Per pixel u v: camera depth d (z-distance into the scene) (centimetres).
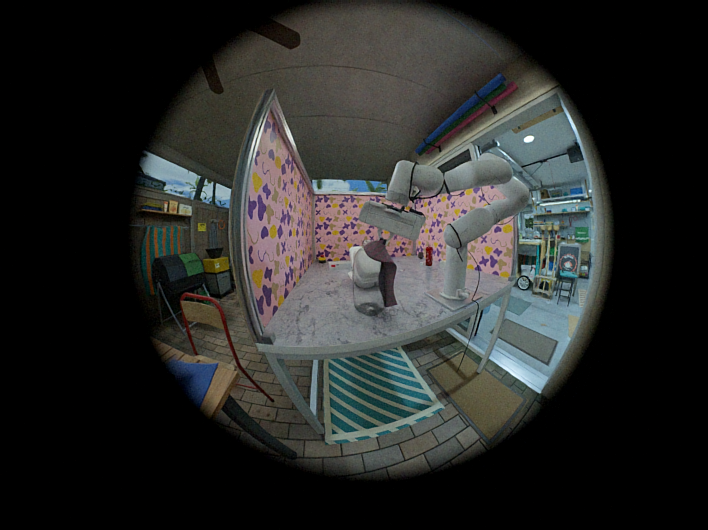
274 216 48.1
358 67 60.0
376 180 320.0
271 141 36.5
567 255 96.6
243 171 22.7
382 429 33.2
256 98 64.7
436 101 90.4
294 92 74.2
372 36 33.7
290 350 26.1
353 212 151.9
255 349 82.5
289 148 54.6
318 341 30.0
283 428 24.8
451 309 41.9
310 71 57.0
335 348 29.3
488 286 55.2
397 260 142.9
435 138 122.5
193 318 30.0
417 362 87.5
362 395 58.8
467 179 33.9
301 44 32.3
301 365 80.6
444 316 39.4
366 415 43.1
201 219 144.3
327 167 245.3
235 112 67.8
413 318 41.1
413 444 22.0
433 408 42.4
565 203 143.9
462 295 45.4
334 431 30.6
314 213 138.8
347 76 68.1
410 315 43.1
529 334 68.6
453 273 49.0
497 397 32.3
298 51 36.9
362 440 26.6
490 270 73.0
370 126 139.1
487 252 76.2
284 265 57.6
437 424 31.0
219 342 69.3
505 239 62.7
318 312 45.3
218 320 35.3
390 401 53.2
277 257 50.2
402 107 105.9
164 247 63.1
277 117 33.5
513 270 54.6
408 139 163.7
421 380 67.7
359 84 77.8
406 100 95.6
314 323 38.2
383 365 87.8
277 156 44.4
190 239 116.7
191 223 118.4
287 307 46.0
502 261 64.5
